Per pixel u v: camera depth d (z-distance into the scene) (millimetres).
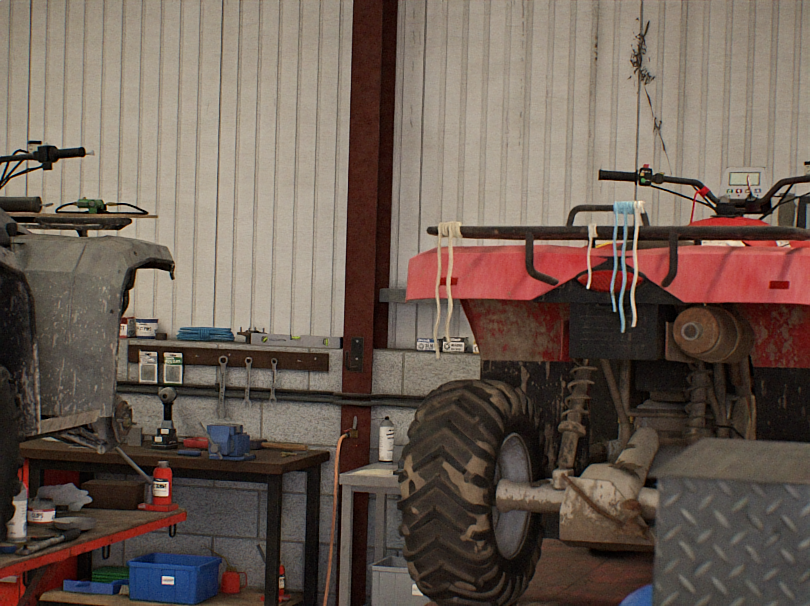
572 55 9237
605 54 9189
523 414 5580
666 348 5139
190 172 9768
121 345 9670
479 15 9351
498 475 5683
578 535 5347
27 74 10002
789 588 2580
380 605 8801
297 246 9620
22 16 10005
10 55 10032
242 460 8817
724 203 6313
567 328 5377
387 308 9484
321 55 9576
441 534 5314
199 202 9757
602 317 5194
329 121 9565
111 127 9880
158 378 9619
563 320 5274
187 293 9783
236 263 9709
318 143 9587
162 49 9803
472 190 9374
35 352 6098
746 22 9008
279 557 8860
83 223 6982
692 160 9086
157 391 9598
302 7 9598
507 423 5457
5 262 5906
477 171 9366
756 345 5596
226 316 9728
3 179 6994
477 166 9366
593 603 5738
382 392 9307
